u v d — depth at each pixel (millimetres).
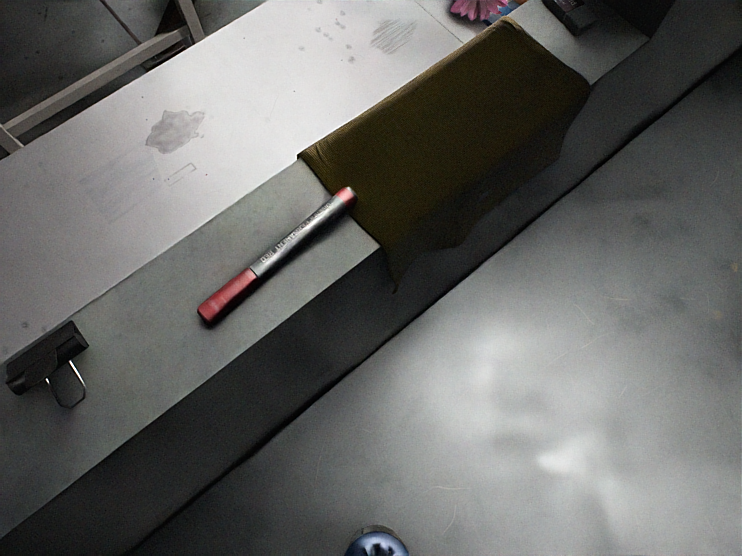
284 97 1177
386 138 433
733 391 682
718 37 687
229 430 518
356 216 408
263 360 420
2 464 347
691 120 825
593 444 659
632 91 584
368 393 679
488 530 625
